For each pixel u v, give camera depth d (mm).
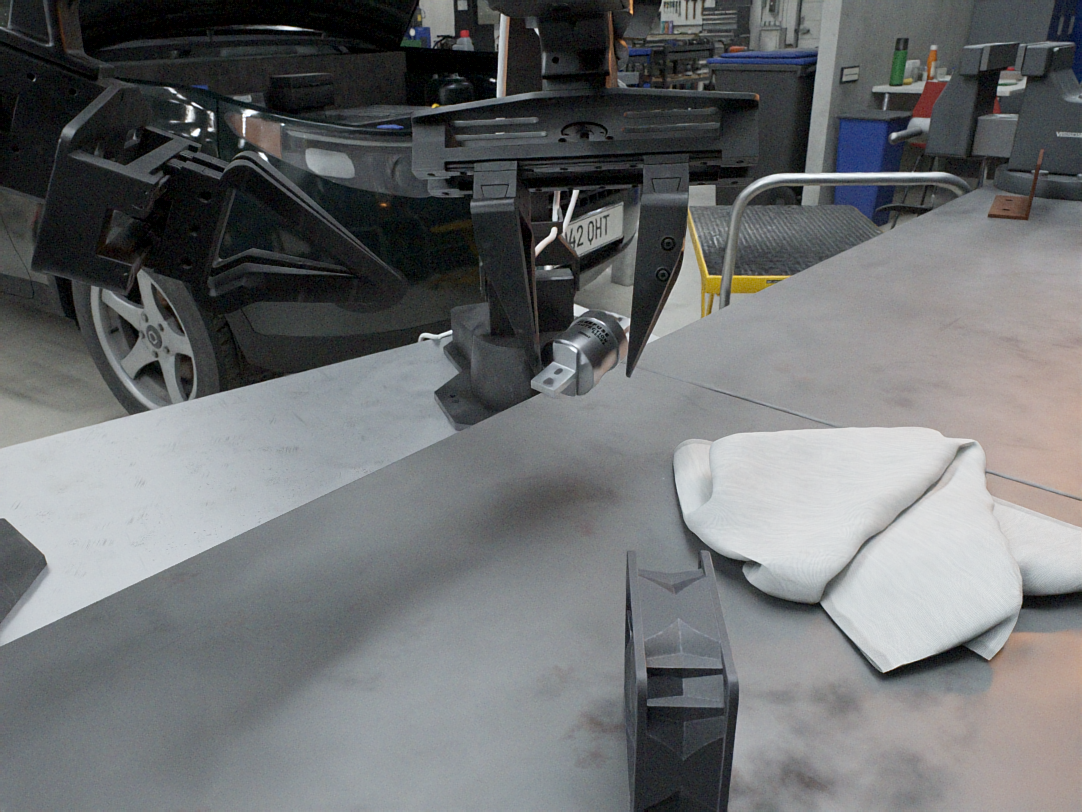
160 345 2294
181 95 1861
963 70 1020
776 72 4665
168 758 254
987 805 232
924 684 274
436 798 239
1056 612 306
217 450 801
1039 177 988
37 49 259
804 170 4992
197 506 707
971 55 1009
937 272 714
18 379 2915
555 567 339
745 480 352
